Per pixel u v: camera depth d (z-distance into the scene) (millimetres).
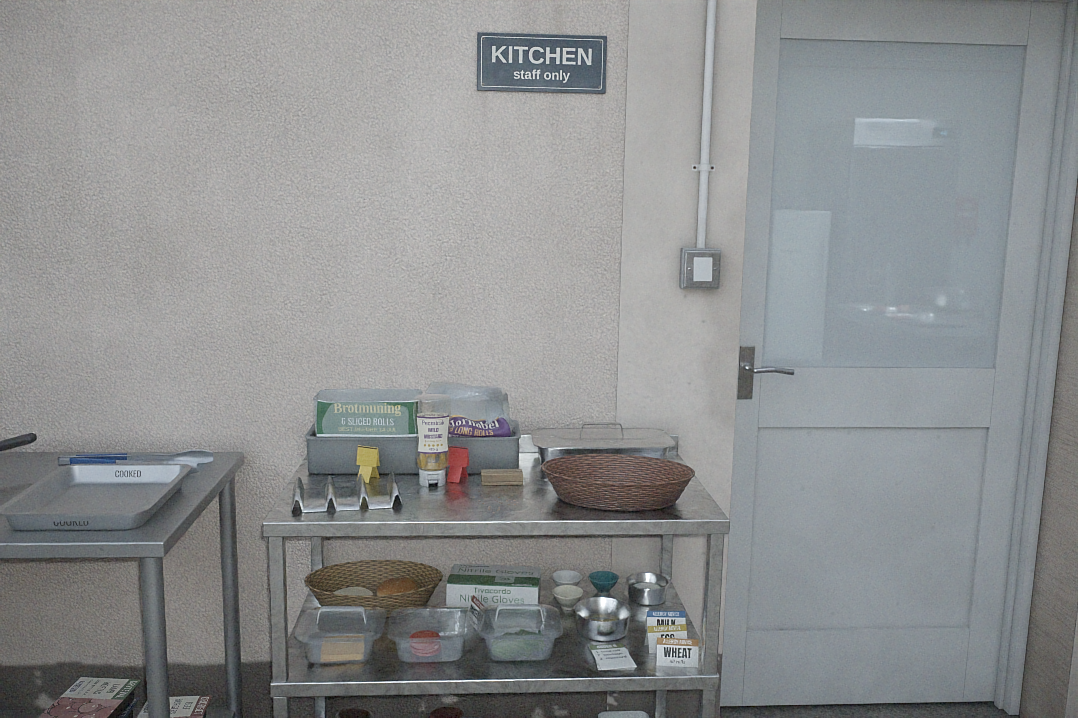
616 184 2266
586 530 1846
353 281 2262
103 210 2197
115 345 2250
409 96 2201
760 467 2694
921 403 2680
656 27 2209
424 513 1867
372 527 1816
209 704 2414
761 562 2742
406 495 1976
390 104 2201
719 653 2481
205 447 2304
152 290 2235
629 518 1860
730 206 2290
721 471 2399
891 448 2711
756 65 2495
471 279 2280
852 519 2739
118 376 2262
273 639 1849
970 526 2767
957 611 2809
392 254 2258
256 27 2154
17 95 2144
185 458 2177
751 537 2712
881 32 2502
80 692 2214
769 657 2778
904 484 2731
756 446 2668
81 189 2186
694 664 1955
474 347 2308
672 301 2318
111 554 1689
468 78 2203
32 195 2182
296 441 2317
